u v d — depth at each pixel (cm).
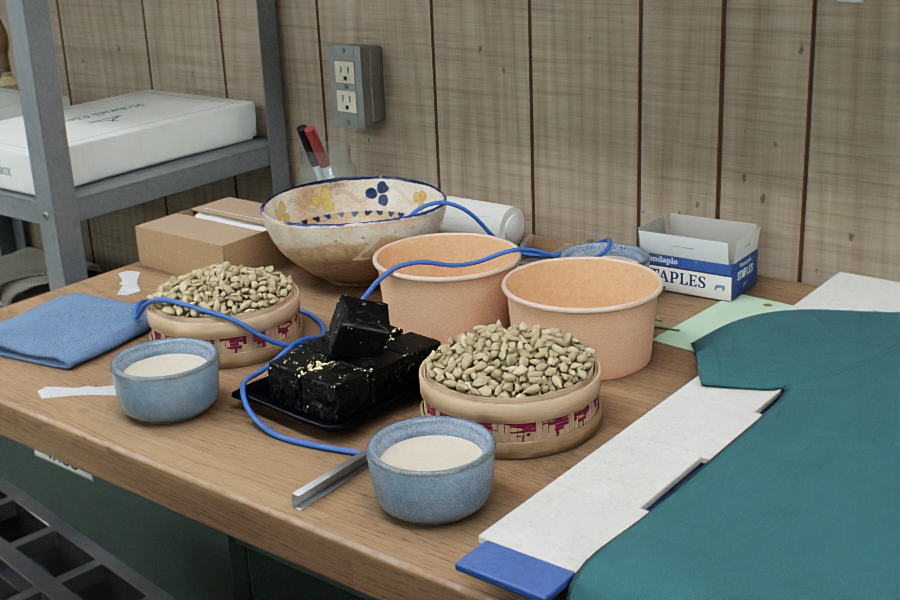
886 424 90.8
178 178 161.3
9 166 151.7
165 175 159.5
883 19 119.5
